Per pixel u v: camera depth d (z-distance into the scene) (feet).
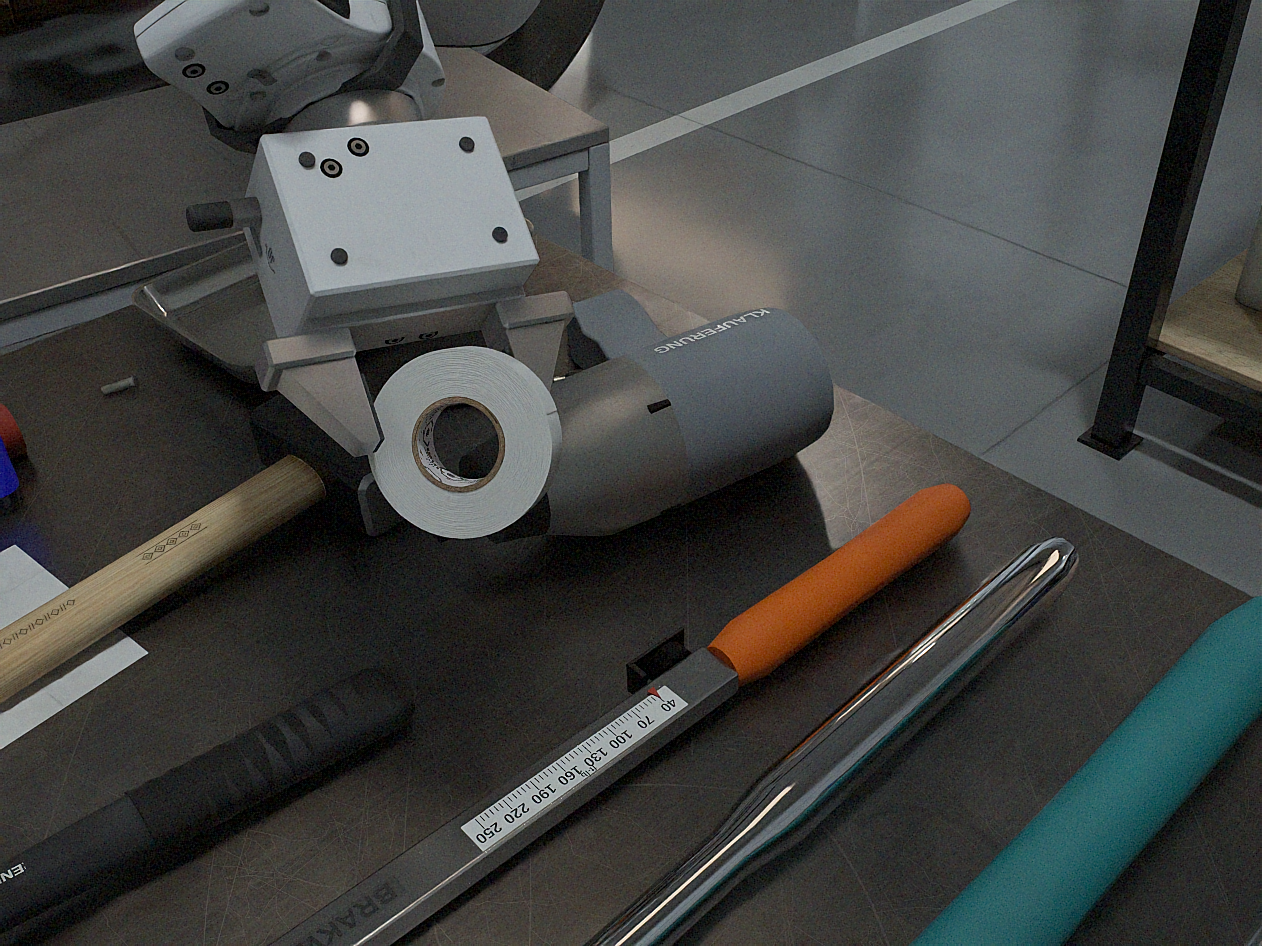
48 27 12.990
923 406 7.304
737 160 10.048
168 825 1.620
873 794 1.739
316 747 1.730
